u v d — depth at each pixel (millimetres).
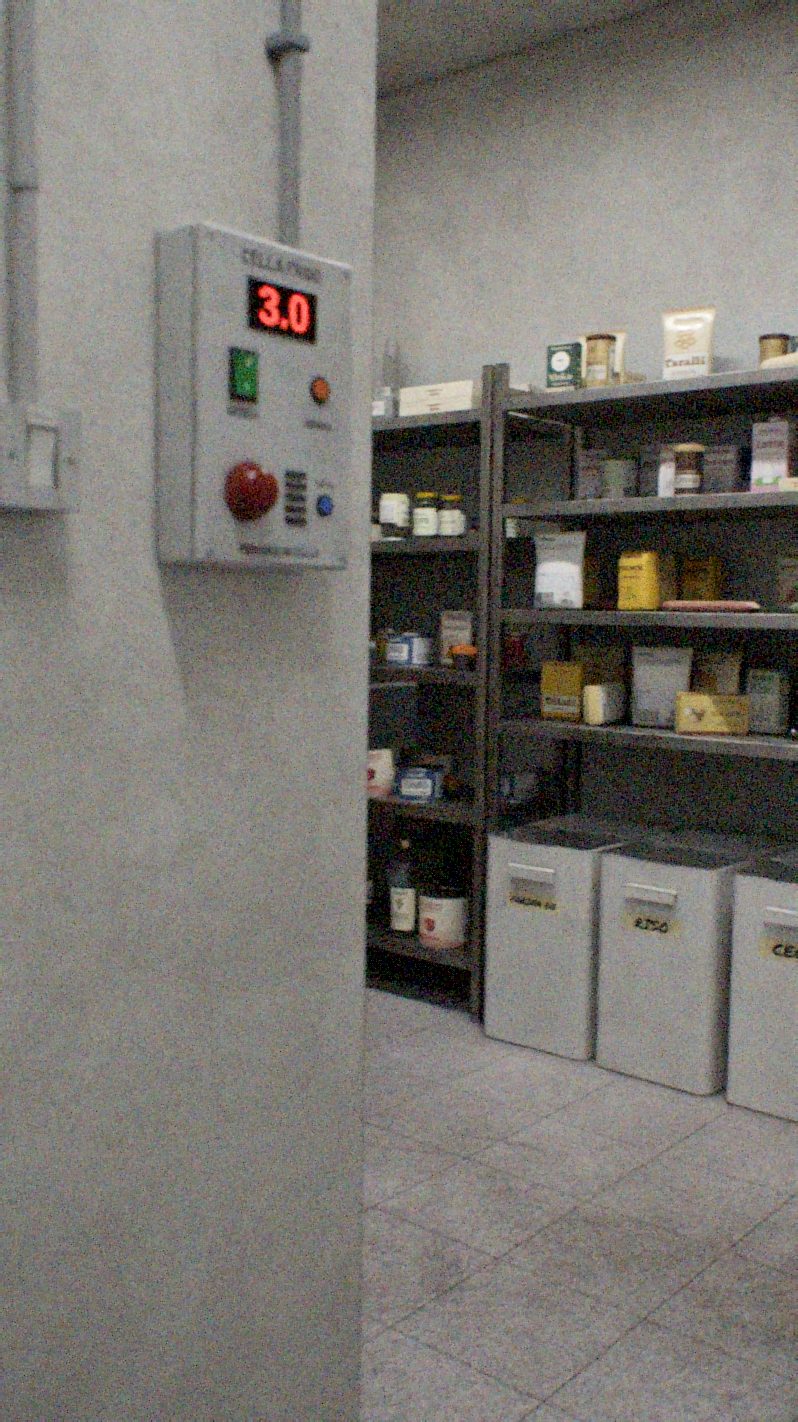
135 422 1159
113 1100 1184
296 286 1215
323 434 1254
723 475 3382
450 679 3706
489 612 3624
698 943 3143
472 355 4159
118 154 1128
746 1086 3080
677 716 3310
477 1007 3694
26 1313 1125
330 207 1333
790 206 3460
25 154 1024
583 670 3640
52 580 1102
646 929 3236
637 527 3802
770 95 3481
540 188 3964
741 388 3136
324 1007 1397
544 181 3954
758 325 3533
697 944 3145
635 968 3263
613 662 3770
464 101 4133
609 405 3427
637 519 3578
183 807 1228
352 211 1358
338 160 1338
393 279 4356
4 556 1065
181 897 1233
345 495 1283
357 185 1362
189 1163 1260
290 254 1207
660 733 3313
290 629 1324
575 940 3377
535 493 4028
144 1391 1233
